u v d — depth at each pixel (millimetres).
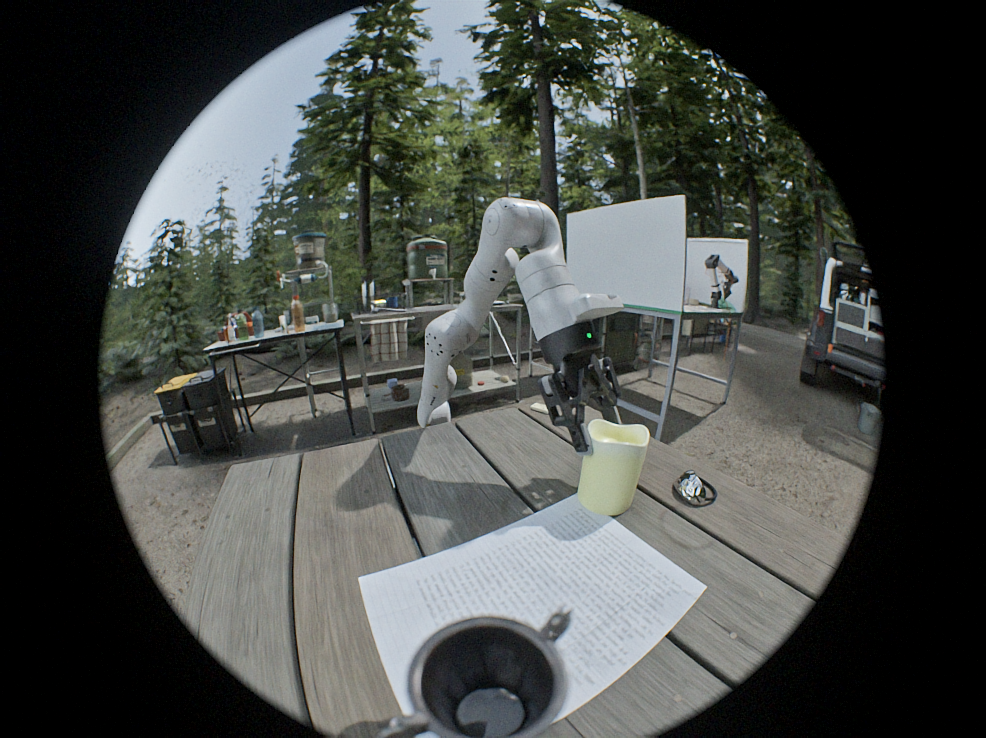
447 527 328
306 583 227
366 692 133
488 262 420
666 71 5431
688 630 169
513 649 106
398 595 233
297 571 239
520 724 103
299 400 2639
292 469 418
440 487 401
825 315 2104
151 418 1833
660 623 185
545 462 457
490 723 105
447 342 593
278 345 4523
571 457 468
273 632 161
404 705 127
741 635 140
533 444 511
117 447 1153
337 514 334
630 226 1641
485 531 322
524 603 229
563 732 106
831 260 1873
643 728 92
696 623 173
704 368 3555
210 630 129
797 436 1650
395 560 275
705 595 199
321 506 345
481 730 99
